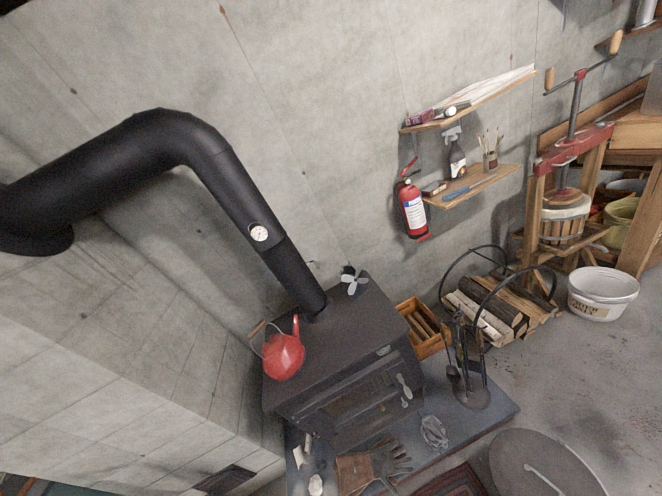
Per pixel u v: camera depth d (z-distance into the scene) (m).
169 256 1.054
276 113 0.907
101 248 0.846
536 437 0.798
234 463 1.094
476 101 0.798
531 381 1.140
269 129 0.926
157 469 0.953
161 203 0.946
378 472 0.957
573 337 1.207
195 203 0.980
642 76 1.291
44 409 0.670
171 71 0.772
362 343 0.844
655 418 0.888
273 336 0.871
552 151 1.009
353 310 1.001
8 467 0.735
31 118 0.736
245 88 0.846
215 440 0.967
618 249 1.282
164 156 0.625
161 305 0.970
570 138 0.972
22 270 0.602
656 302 1.170
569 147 0.974
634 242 1.141
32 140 0.760
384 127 1.043
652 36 1.192
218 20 0.746
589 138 0.969
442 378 1.183
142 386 0.733
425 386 1.106
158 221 0.974
